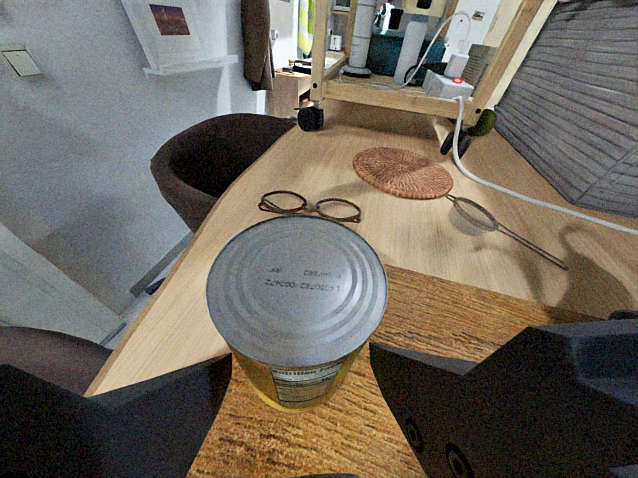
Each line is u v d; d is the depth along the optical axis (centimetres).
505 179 41.6
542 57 52.5
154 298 18.7
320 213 26.5
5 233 66.5
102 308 100.2
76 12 75.8
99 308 99.0
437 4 304.9
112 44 87.5
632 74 32.2
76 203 88.6
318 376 8.1
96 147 90.5
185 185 38.8
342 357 7.1
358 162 39.2
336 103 69.1
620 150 31.4
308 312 8.1
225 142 61.7
